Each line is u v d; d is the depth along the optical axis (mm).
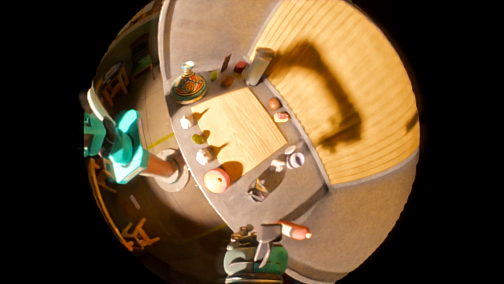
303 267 138
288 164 531
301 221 461
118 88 682
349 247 90
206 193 385
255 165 482
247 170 463
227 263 61
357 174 386
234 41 513
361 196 285
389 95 127
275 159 537
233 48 570
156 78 1292
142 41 523
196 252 694
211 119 484
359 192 322
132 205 569
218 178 363
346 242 129
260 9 303
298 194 513
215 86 565
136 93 1061
